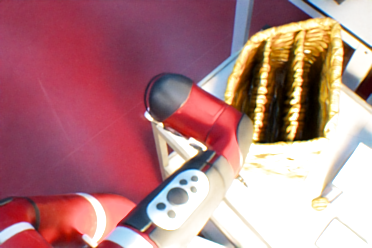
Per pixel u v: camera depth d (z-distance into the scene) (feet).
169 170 4.598
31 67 8.015
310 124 3.230
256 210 3.161
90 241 2.081
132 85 7.271
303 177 3.022
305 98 3.460
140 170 6.471
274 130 3.402
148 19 7.911
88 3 8.492
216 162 1.899
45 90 7.667
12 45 8.422
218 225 4.164
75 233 2.222
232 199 3.213
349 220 2.925
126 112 7.038
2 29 8.723
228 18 7.481
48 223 2.026
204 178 1.829
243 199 3.231
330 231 2.850
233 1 7.647
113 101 7.205
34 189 6.743
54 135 7.155
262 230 3.033
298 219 3.037
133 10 8.112
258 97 3.102
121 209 2.707
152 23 7.840
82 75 7.632
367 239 2.820
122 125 6.936
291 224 3.034
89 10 8.388
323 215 2.998
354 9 3.641
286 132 2.838
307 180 3.165
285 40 3.340
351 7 3.660
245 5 4.880
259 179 3.276
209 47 7.272
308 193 3.113
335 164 3.163
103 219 2.513
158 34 7.679
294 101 2.849
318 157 2.637
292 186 3.175
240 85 3.689
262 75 3.191
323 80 2.954
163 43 7.552
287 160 2.838
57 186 6.674
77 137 7.029
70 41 8.100
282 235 3.012
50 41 8.225
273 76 3.629
